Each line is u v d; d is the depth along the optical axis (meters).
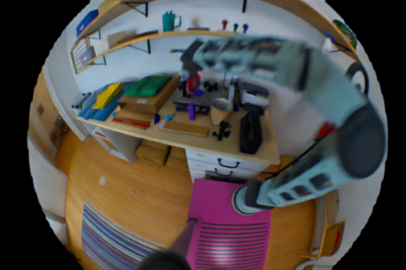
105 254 0.371
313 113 0.767
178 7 0.350
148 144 1.298
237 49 0.146
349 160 0.057
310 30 0.242
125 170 1.205
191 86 0.651
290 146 1.236
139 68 0.776
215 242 0.432
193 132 0.515
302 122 0.897
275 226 0.904
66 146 1.156
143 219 0.893
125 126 0.535
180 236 0.158
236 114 0.642
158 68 0.776
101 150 1.311
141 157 1.254
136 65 0.748
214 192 0.616
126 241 0.656
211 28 0.484
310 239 0.634
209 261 0.351
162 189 1.142
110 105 0.636
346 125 0.058
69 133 1.380
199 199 0.585
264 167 0.555
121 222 0.795
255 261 0.331
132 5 0.211
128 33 0.472
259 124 0.444
